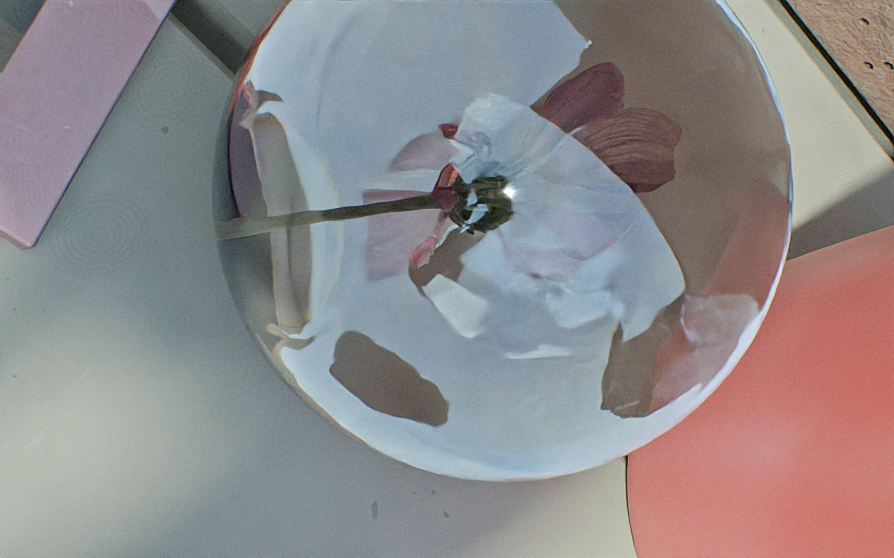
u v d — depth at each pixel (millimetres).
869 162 311
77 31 215
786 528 222
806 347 228
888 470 200
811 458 217
